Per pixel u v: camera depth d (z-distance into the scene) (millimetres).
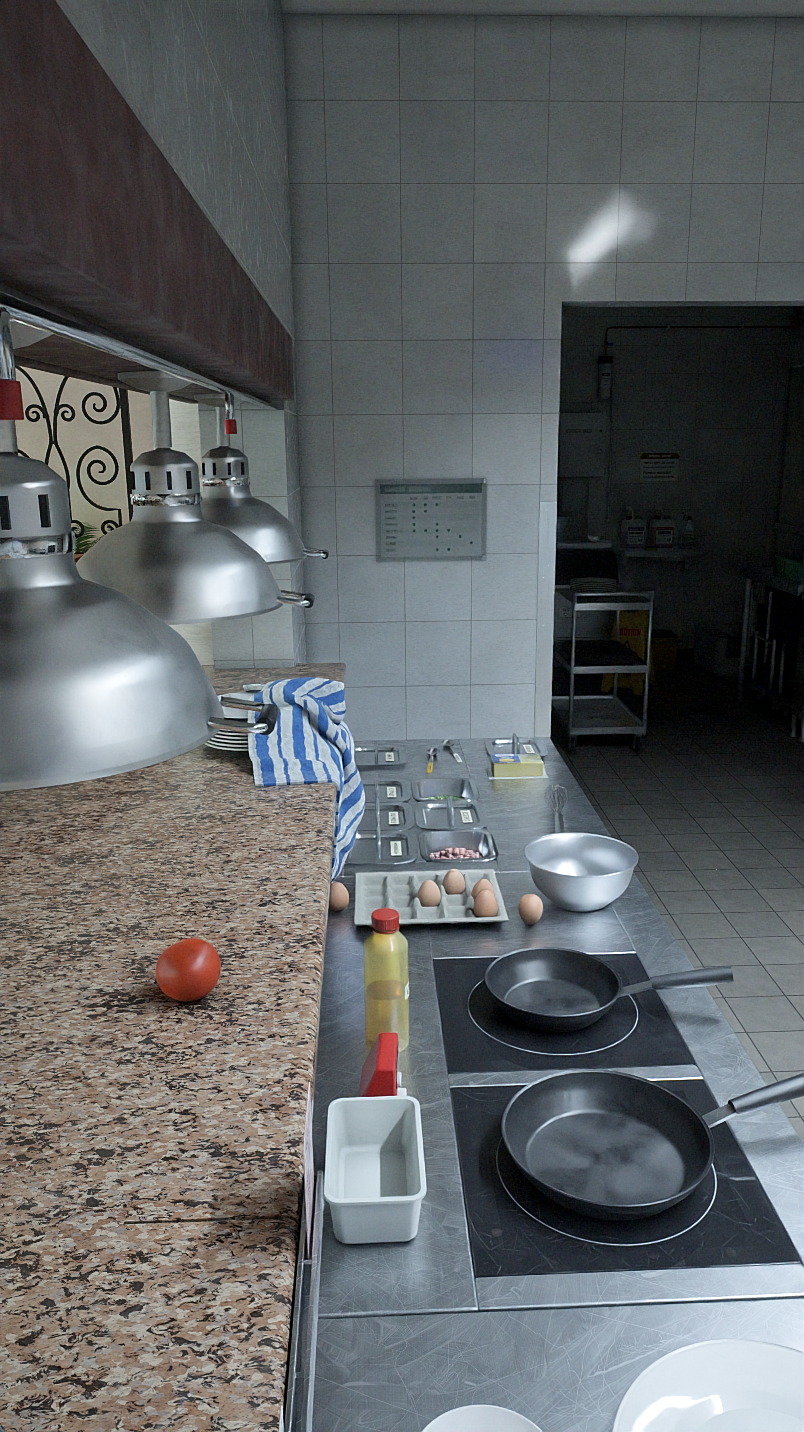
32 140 511
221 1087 896
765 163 2802
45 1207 757
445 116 2737
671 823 4763
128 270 716
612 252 2844
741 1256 1069
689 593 8102
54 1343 642
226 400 1598
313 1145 1244
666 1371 914
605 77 2730
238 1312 664
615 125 2761
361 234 2804
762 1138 1249
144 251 771
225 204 1434
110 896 1277
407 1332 981
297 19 2663
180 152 1080
